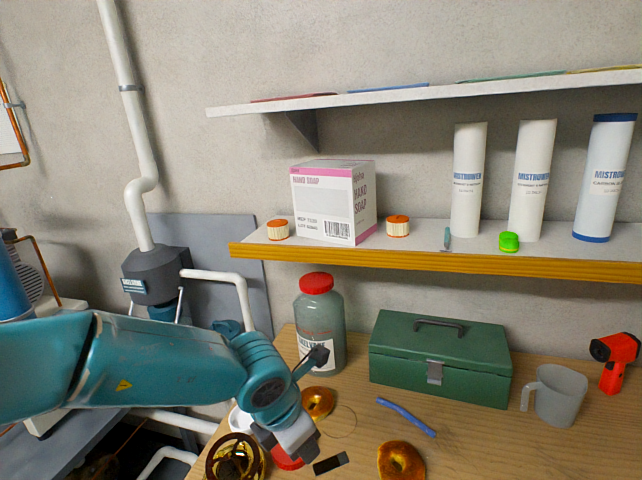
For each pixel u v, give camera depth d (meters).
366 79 0.797
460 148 0.677
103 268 1.339
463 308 0.934
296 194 0.783
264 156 0.950
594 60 0.658
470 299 0.918
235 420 0.775
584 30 0.646
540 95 0.705
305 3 0.777
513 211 0.687
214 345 0.331
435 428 0.734
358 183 0.707
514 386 0.820
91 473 1.287
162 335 0.296
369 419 0.769
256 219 1.034
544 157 0.623
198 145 1.001
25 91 1.129
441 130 0.788
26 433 1.083
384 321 0.905
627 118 0.572
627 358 0.727
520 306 0.883
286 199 0.978
